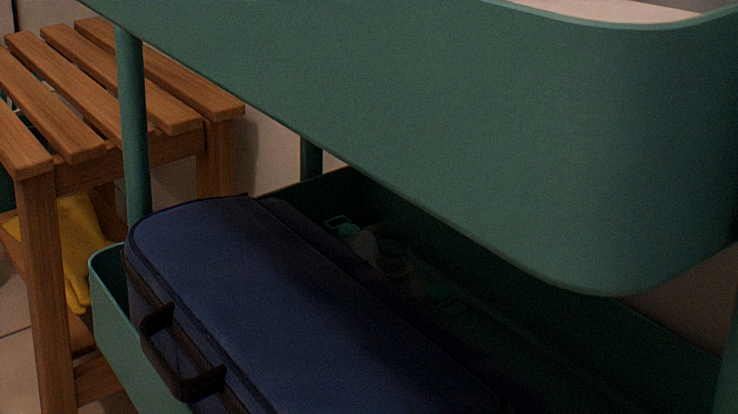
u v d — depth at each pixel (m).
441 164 0.213
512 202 0.192
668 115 0.168
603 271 0.180
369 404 0.364
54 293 0.839
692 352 0.451
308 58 0.262
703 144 0.177
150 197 0.599
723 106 0.177
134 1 0.394
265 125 0.904
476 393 0.375
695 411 0.455
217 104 0.894
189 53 0.346
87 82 0.989
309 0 0.256
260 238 0.512
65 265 1.065
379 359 0.394
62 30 1.221
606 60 0.166
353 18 0.237
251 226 0.528
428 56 0.210
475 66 0.196
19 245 1.145
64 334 0.858
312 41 0.258
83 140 0.820
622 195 0.173
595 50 0.167
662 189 0.174
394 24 0.220
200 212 0.541
